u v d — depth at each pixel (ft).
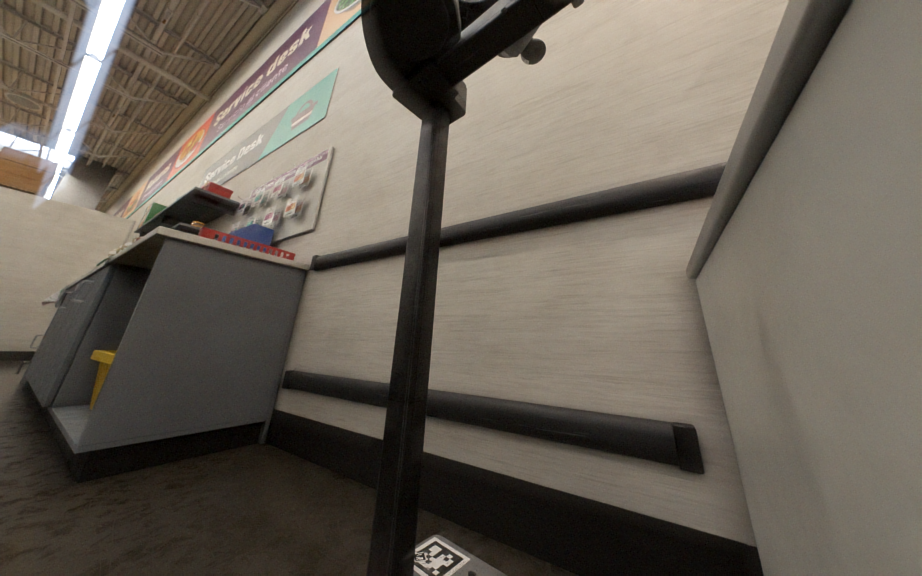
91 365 3.933
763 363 0.848
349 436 2.857
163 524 1.940
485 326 2.435
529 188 2.625
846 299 0.455
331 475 2.746
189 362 3.061
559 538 1.728
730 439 1.485
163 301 2.960
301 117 6.471
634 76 2.406
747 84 1.940
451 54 1.415
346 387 2.971
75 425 2.969
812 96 0.456
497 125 3.095
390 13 1.232
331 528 1.963
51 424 3.780
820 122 0.448
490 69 3.449
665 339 1.755
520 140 2.858
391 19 1.254
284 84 8.166
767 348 0.800
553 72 2.900
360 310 3.369
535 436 1.924
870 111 0.358
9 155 13.261
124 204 21.785
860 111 0.372
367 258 3.519
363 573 1.589
